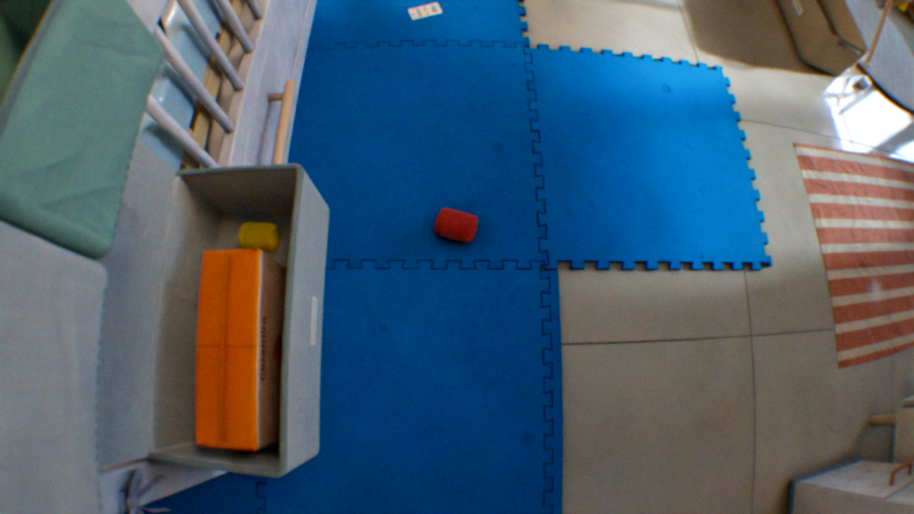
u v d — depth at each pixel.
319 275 0.483
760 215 0.996
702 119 1.057
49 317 0.157
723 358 0.923
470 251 0.966
